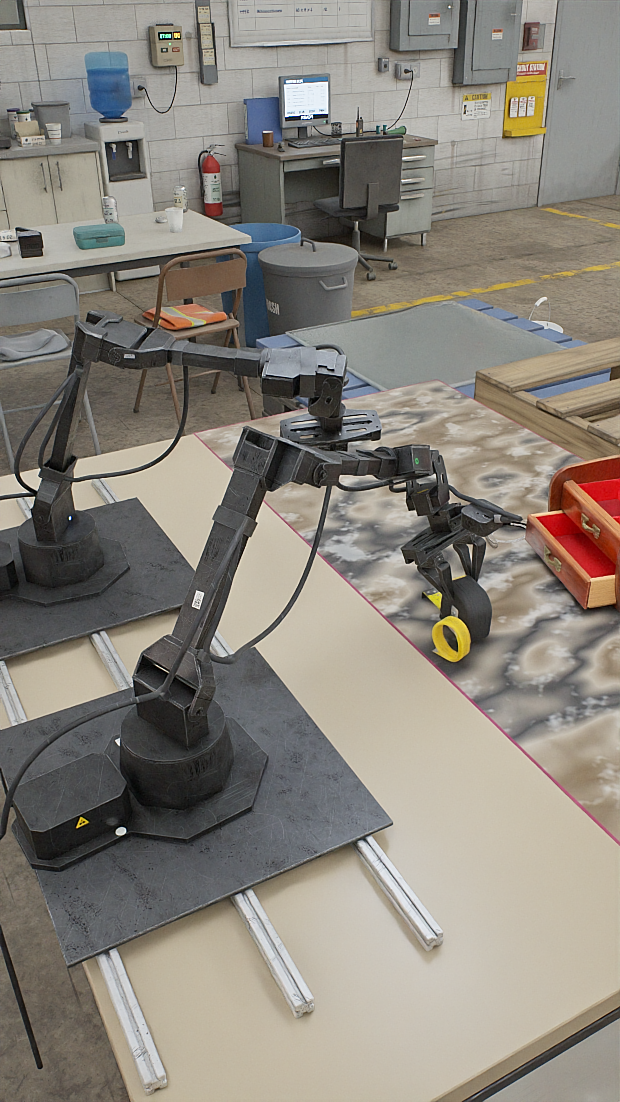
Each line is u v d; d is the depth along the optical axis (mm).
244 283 3863
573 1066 1438
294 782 1114
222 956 944
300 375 1265
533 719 1240
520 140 7825
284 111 6463
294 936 962
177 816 1059
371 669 1338
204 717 1055
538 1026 875
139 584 1492
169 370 3925
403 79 7054
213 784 1077
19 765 1146
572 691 1288
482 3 6923
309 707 1269
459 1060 848
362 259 6291
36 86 5847
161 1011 894
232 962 938
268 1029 876
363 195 5925
